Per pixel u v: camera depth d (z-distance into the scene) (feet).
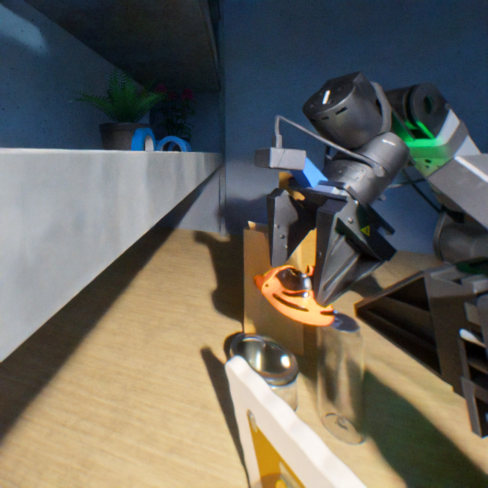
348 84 0.965
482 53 3.911
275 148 0.969
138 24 2.365
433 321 0.534
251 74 4.914
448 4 4.065
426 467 1.261
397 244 4.106
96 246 0.430
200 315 2.423
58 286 0.337
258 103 4.849
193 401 1.586
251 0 4.984
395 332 0.666
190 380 1.732
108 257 0.471
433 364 0.555
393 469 1.252
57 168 0.337
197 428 1.431
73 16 2.233
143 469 1.244
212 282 3.041
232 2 5.093
